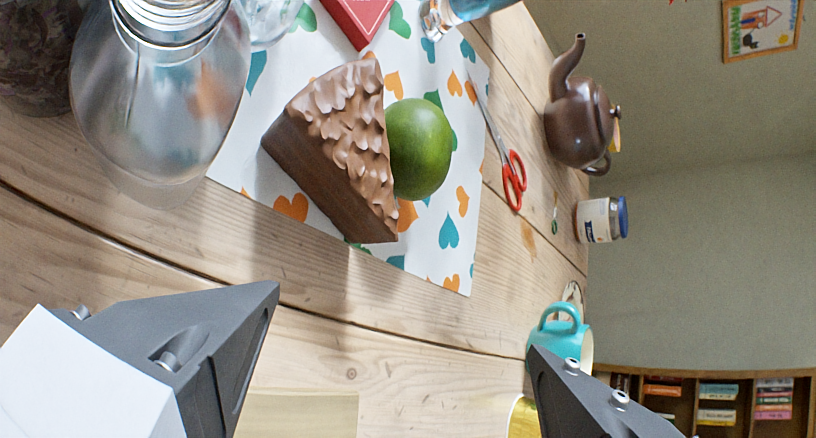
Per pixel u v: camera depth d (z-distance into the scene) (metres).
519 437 0.430
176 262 0.187
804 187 1.033
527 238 0.513
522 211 0.507
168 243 0.183
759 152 1.257
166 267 0.182
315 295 0.259
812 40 0.618
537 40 0.615
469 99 0.423
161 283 0.178
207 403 0.062
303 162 0.218
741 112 1.120
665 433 0.070
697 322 1.448
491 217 0.442
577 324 0.438
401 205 0.328
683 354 1.469
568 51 0.498
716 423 1.091
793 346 0.959
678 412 1.382
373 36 0.291
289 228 0.247
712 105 1.184
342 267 0.278
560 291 0.608
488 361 0.421
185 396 0.051
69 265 0.135
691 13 0.886
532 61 0.584
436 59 0.381
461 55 0.418
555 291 0.589
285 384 0.235
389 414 0.302
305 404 0.231
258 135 0.232
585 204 0.658
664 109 1.348
